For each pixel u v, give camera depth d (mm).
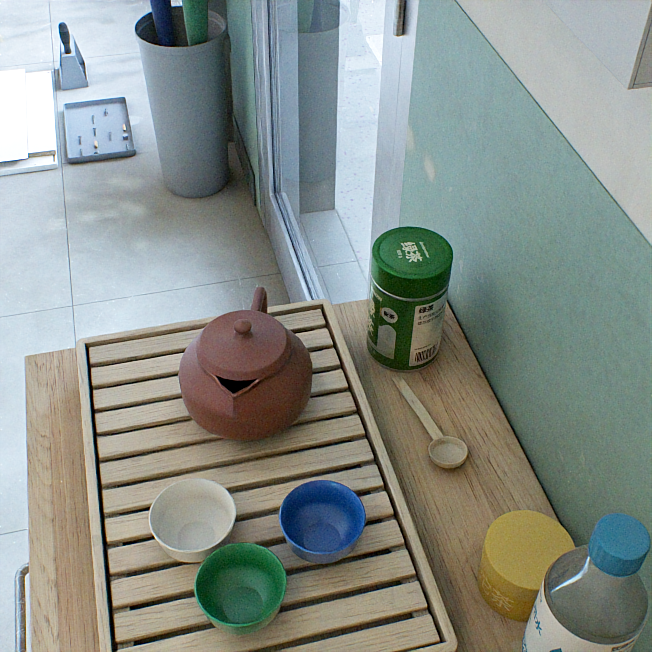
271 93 1955
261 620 612
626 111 570
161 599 707
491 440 832
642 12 445
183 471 751
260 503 724
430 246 834
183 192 2399
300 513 701
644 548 500
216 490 694
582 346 680
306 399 756
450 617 706
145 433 773
